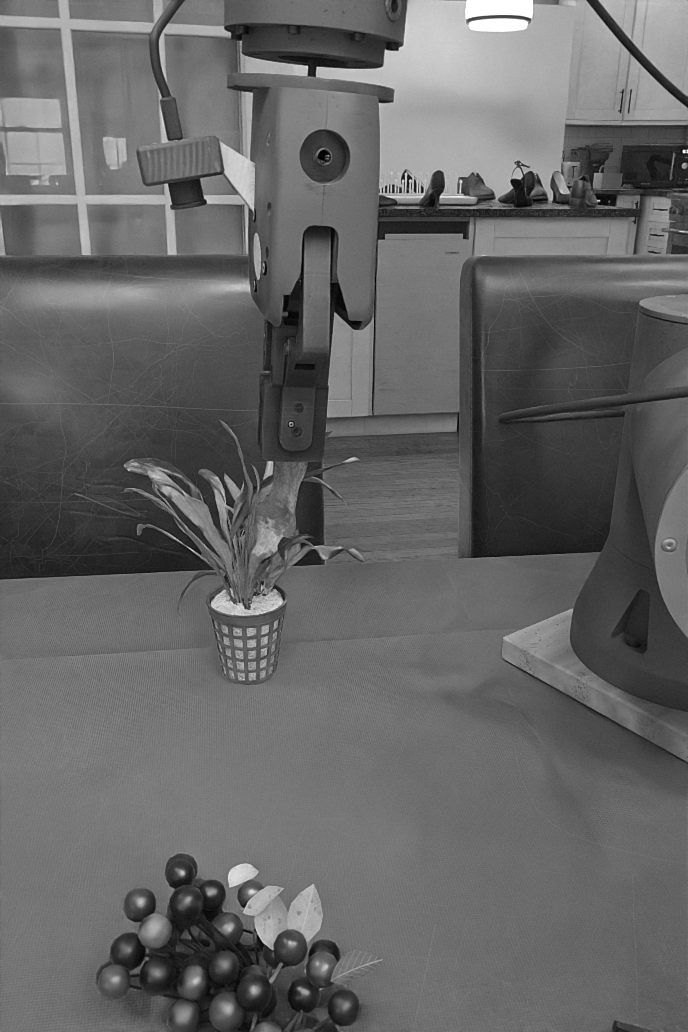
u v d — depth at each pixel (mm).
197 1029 314
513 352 797
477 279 797
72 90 1942
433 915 386
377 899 394
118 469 767
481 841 429
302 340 391
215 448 778
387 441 3731
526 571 712
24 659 582
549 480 812
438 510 2989
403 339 3602
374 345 3608
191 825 437
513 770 480
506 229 3514
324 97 365
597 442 810
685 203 6193
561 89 4437
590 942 374
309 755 490
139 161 386
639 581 513
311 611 647
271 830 435
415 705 537
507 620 638
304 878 406
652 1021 339
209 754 490
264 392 441
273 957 325
